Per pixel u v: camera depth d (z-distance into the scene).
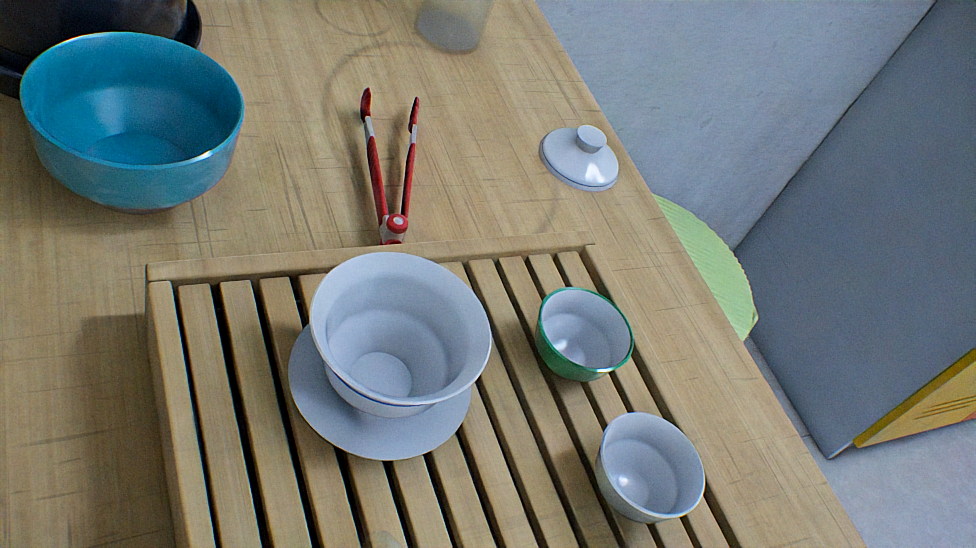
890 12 1.299
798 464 0.600
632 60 1.178
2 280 0.497
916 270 1.382
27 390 0.459
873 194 1.444
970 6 1.267
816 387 1.590
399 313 0.464
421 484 0.436
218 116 0.591
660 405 0.522
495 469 0.455
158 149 0.595
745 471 0.581
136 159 0.583
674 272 0.692
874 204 1.444
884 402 1.459
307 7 0.766
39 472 0.434
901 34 1.356
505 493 0.448
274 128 0.651
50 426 0.451
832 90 1.415
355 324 0.454
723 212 1.620
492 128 0.738
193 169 0.516
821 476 0.600
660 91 1.255
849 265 1.500
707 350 0.645
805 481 0.592
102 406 0.467
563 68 0.837
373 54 0.753
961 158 1.298
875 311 1.459
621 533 0.455
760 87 1.336
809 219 1.572
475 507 0.437
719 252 1.300
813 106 1.434
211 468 0.406
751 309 1.235
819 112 1.456
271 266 0.488
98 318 0.500
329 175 0.638
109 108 0.586
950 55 1.301
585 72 1.164
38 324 0.486
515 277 0.553
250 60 0.694
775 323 1.670
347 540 0.405
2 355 0.467
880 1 1.269
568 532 0.445
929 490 1.617
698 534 0.470
